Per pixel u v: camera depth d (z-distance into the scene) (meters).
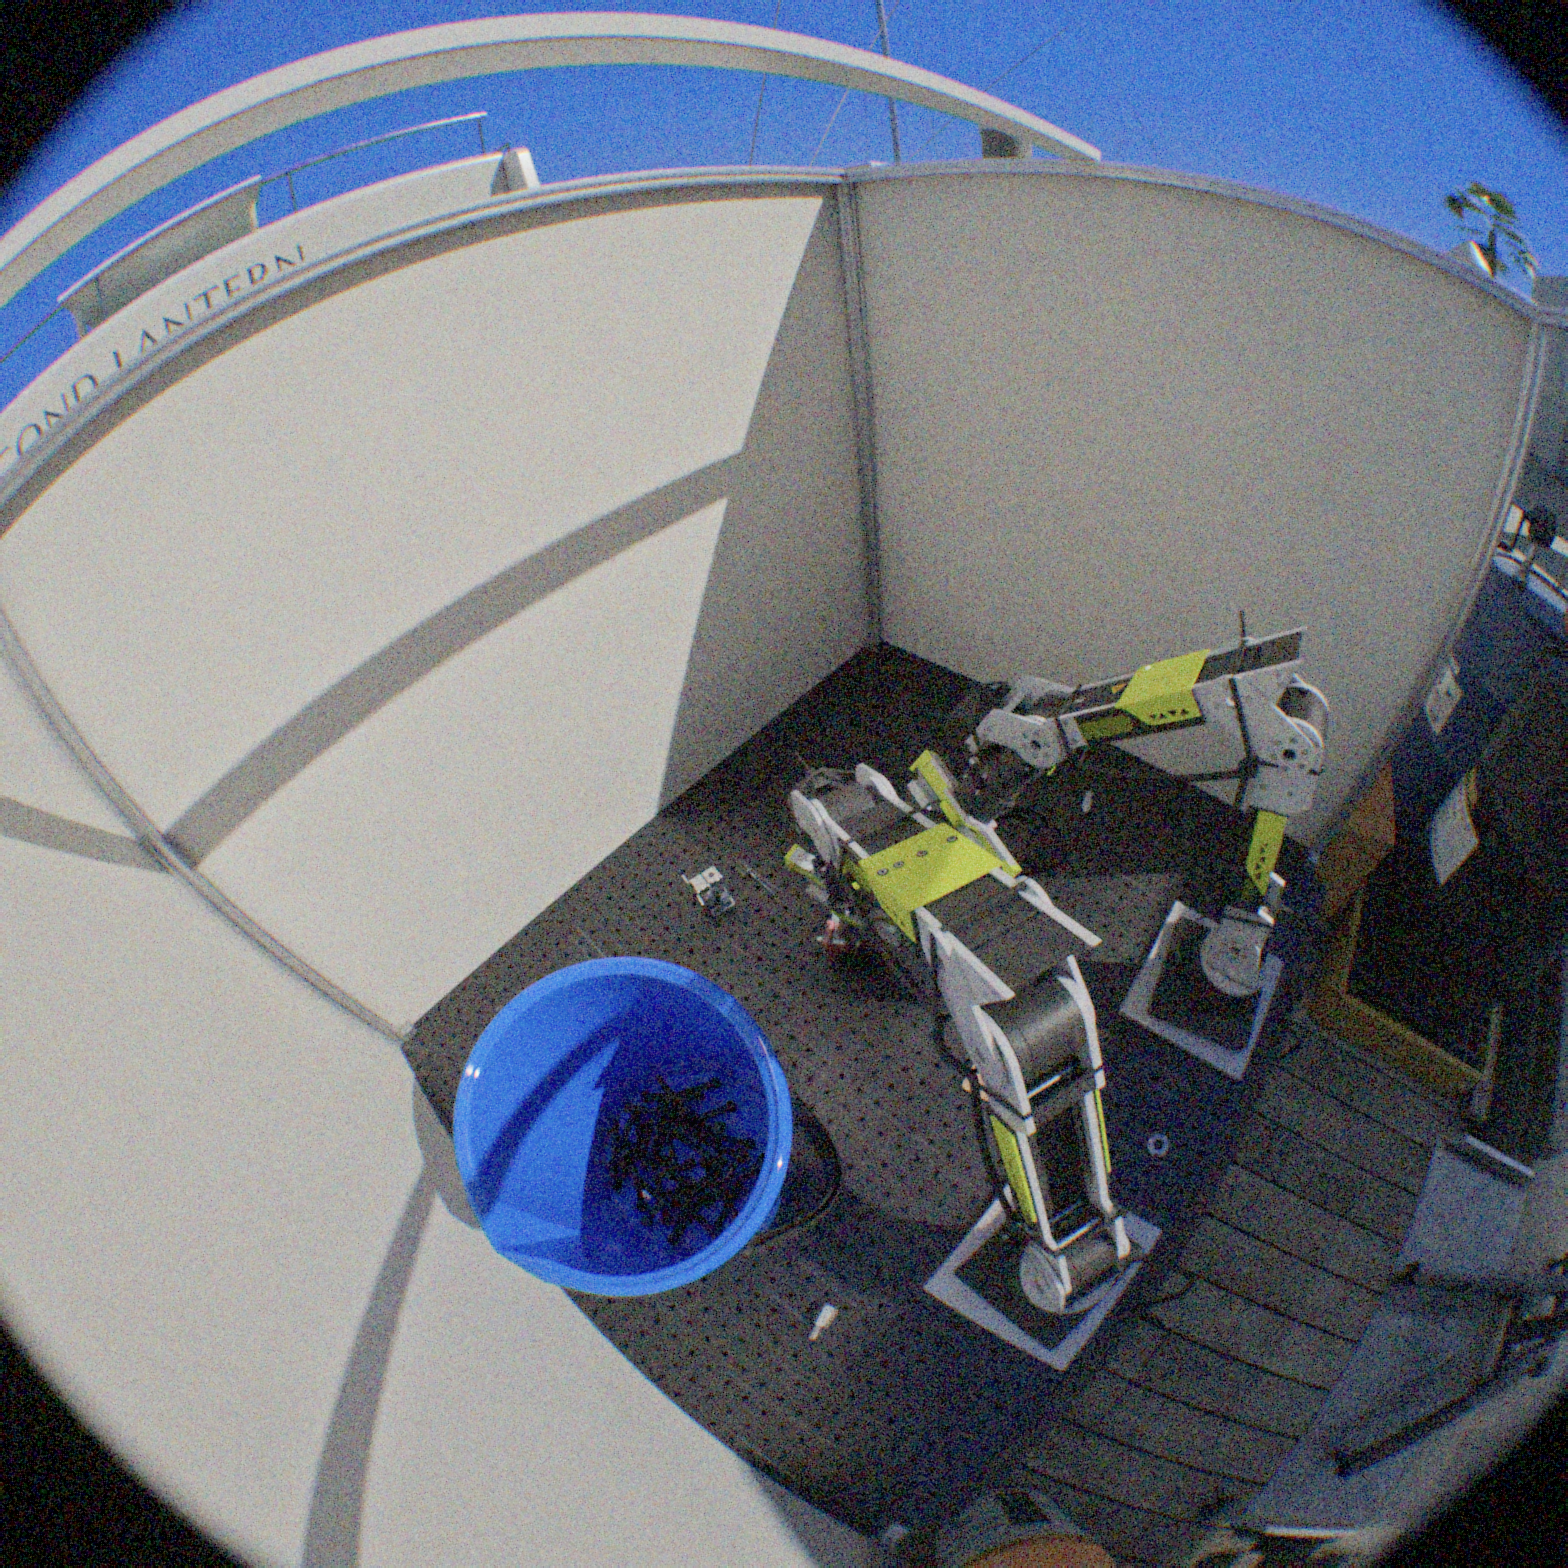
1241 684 0.381
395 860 0.601
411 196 1.887
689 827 0.905
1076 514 0.739
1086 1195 0.369
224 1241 0.148
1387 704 0.542
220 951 0.381
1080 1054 0.323
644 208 0.457
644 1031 0.549
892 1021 0.674
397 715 0.542
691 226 0.506
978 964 0.296
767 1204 0.334
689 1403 0.373
